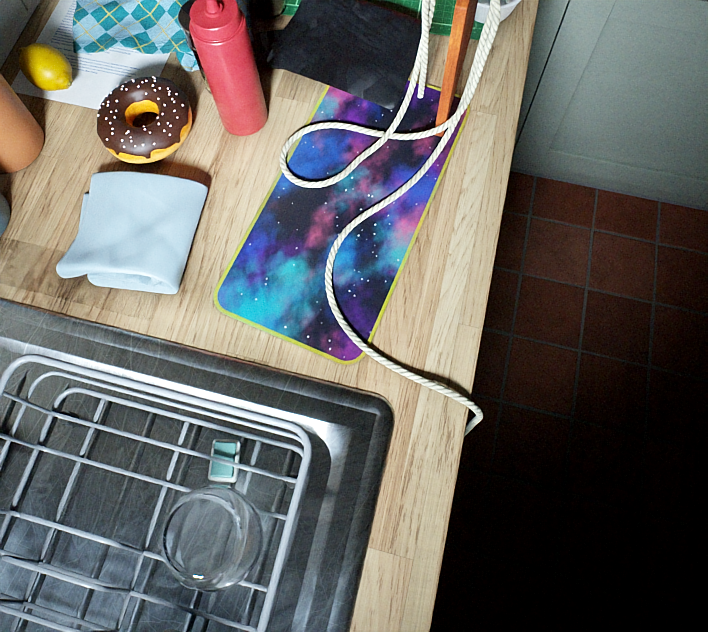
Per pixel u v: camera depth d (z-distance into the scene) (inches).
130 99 29.55
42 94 31.50
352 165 29.08
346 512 23.34
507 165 29.29
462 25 23.41
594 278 64.73
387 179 29.05
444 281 27.05
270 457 24.43
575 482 56.85
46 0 34.09
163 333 26.38
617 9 44.88
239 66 26.15
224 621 21.33
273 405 24.99
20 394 25.62
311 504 23.71
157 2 33.05
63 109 31.13
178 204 27.48
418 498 23.57
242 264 27.49
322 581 22.43
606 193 68.68
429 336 26.09
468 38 30.37
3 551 22.33
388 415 24.68
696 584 53.32
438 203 28.57
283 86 31.40
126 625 22.21
